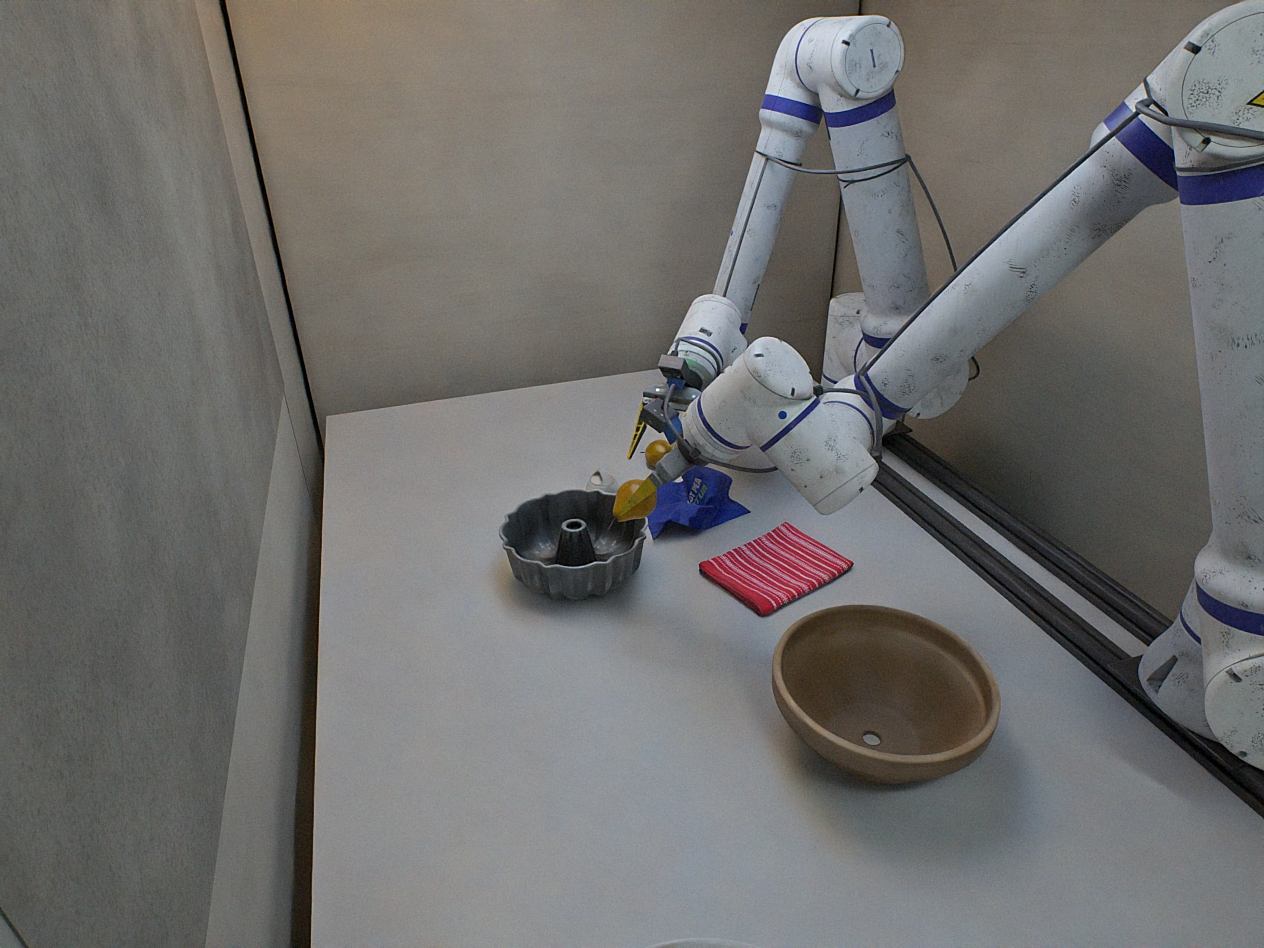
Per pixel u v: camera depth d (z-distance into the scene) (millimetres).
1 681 420
